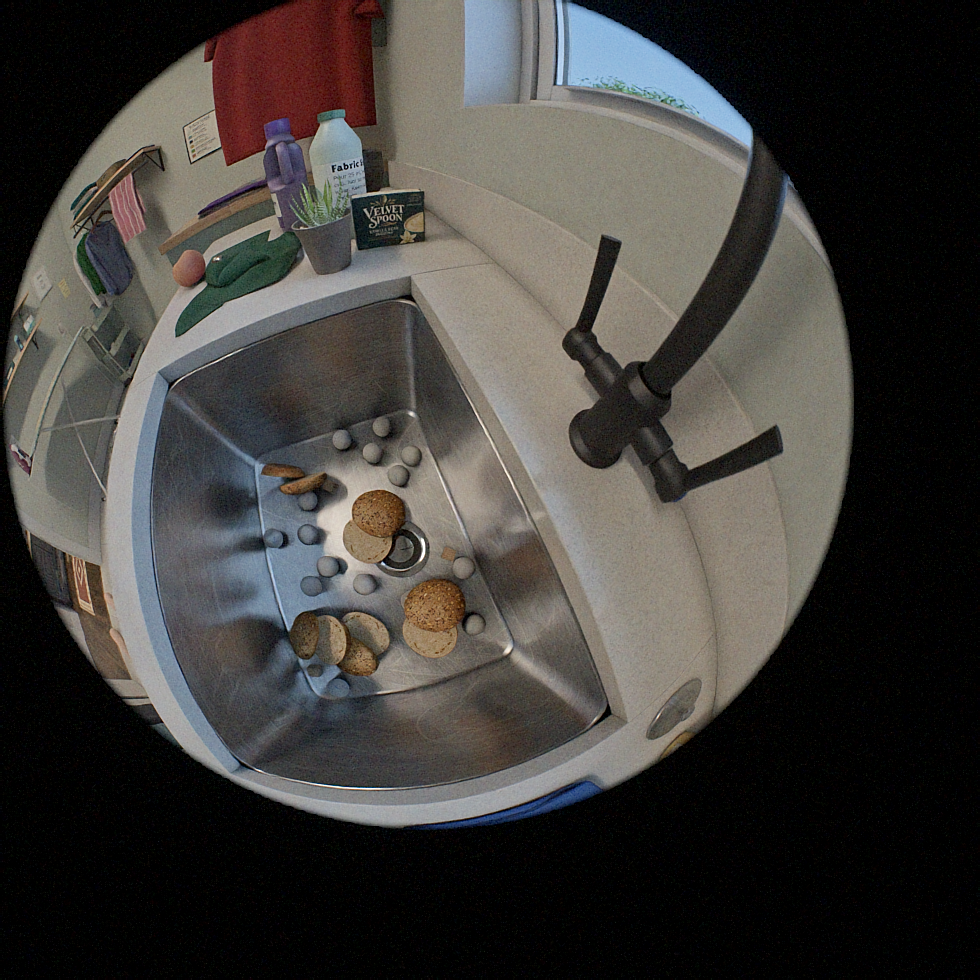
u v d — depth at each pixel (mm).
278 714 129
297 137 382
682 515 144
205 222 483
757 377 74
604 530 149
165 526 182
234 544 306
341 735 123
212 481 317
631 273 161
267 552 382
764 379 68
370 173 361
